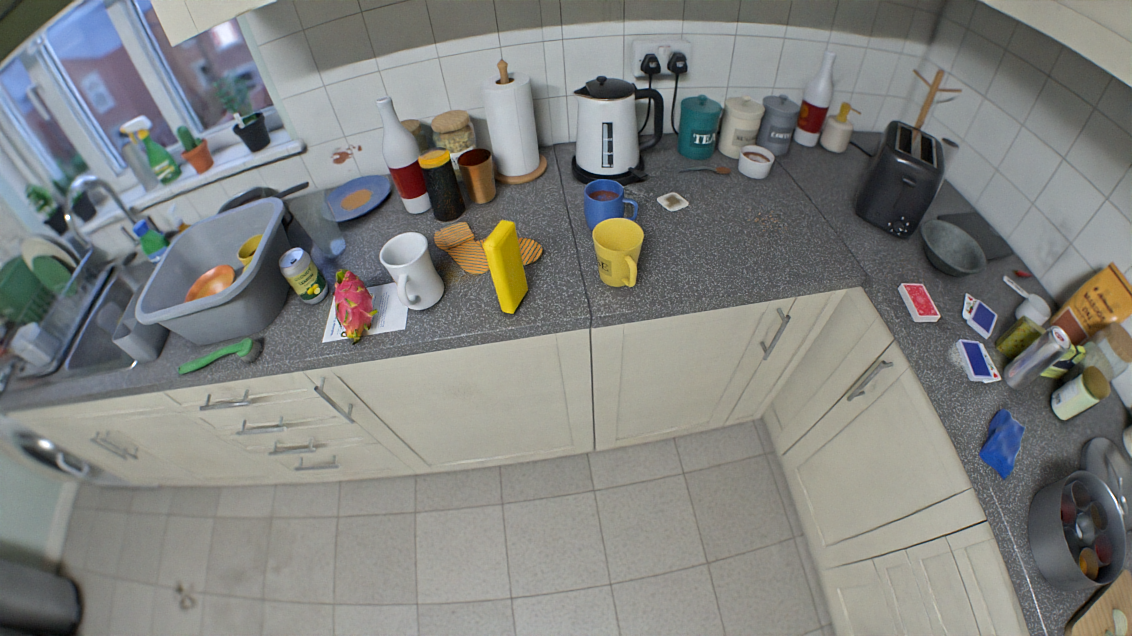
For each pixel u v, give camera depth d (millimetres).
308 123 899
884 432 792
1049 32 393
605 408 1094
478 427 1093
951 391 591
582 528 1334
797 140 1087
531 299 761
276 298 756
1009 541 426
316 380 800
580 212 908
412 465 1246
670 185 960
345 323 689
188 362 686
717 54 939
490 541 1314
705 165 1012
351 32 755
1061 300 676
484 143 1061
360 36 768
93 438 818
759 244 827
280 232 779
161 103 809
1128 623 260
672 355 943
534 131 934
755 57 950
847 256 800
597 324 751
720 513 1334
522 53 884
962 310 697
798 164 1018
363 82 857
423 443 1132
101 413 779
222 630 1043
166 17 401
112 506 1284
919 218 772
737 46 923
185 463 1093
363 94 881
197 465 1113
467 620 1150
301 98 843
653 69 904
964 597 520
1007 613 420
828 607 1086
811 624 1067
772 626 1083
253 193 976
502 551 1292
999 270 765
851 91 1041
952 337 659
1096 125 489
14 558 811
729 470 1426
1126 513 361
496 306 755
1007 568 421
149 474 1157
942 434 614
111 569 1099
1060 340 470
